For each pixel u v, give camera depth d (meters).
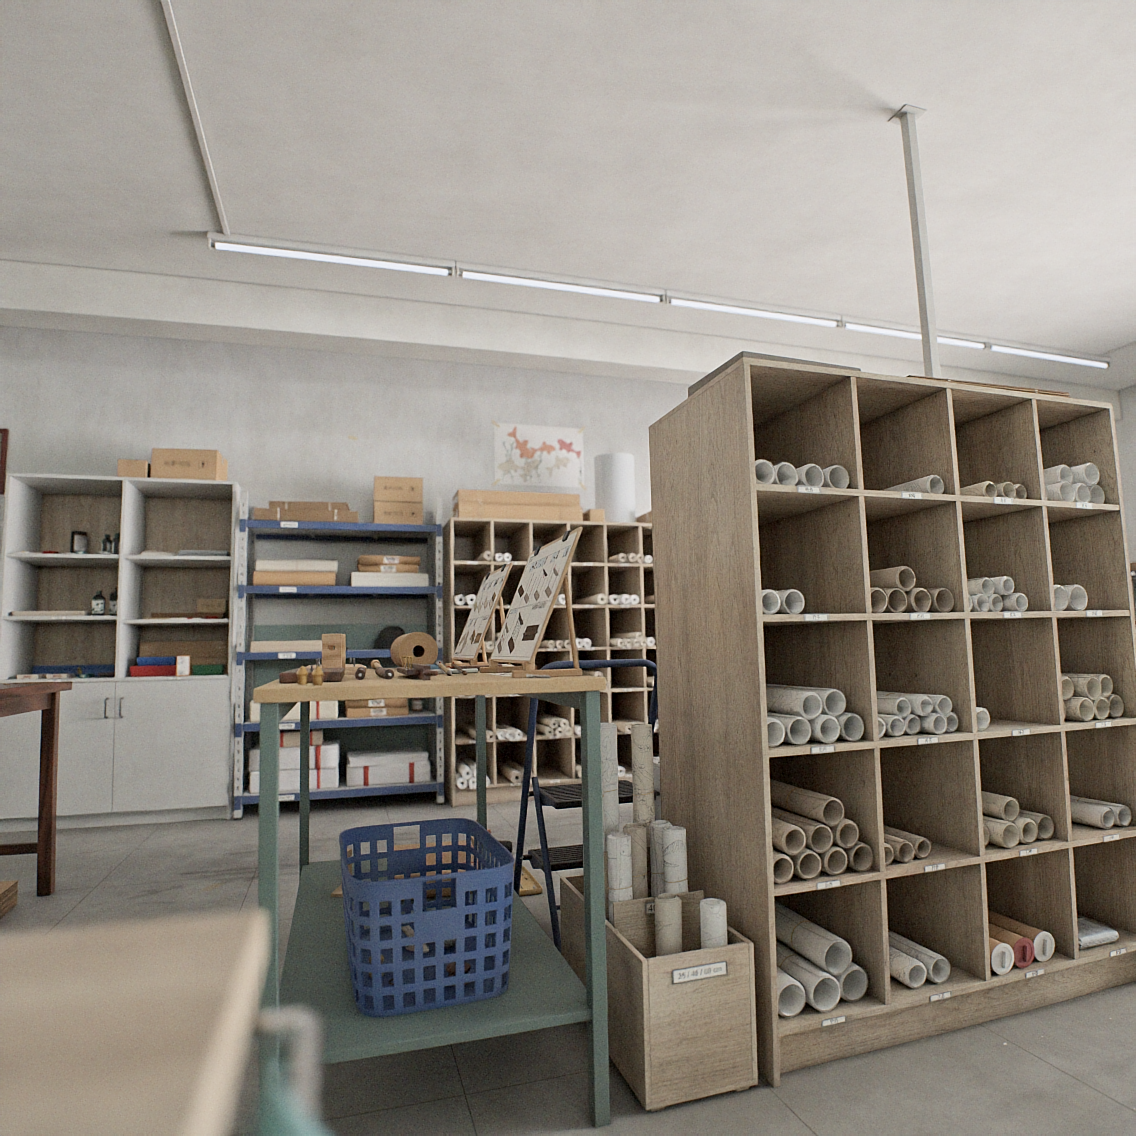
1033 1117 1.327
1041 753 1.853
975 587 1.839
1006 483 1.866
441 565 4.477
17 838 3.584
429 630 4.889
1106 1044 1.557
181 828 3.804
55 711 2.797
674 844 1.708
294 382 4.806
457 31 2.349
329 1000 1.439
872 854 1.619
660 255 3.793
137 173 2.996
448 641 4.466
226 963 0.326
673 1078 1.413
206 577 4.516
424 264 3.765
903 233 3.603
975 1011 1.682
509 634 1.816
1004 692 1.966
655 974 1.424
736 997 1.470
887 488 1.942
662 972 1.429
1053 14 2.281
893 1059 1.552
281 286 4.010
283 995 1.461
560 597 4.472
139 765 3.886
